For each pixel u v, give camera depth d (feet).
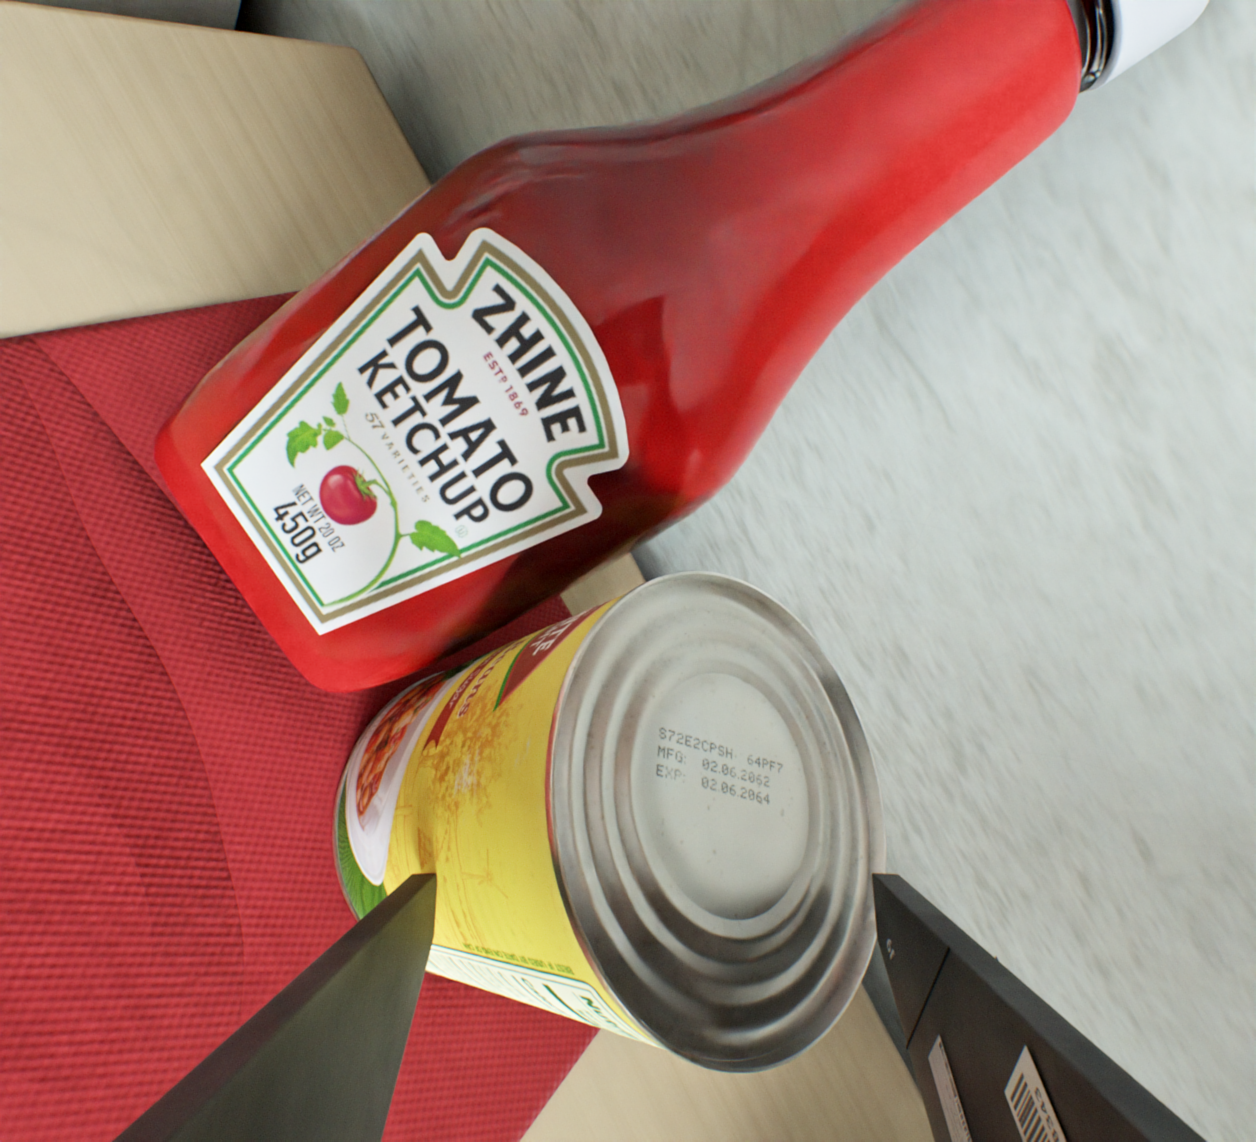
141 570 0.549
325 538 0.488
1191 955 0.652
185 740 0.533
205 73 0.713
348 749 0.595
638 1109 0.653
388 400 0.462
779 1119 0.736
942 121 0.407
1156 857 0.639
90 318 0.585
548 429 0.448
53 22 0.643
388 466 0.471
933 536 0.659
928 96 0.405
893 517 0.677
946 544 0.654
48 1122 0.442
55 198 0.599
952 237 0.563
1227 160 0.455
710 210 0.419
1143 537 0.554
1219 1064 0.674
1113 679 0.606
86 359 0.572
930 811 0.776
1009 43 0.396
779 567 0.786
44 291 0.573
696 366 0.433
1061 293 0.531
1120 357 0.523
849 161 0.412
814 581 0.763
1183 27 0.415
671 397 0.435
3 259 0.564
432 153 0.908
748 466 0.764
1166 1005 0.685
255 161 0.715
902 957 0.373
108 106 0.648
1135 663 0.590
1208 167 0.461
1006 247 0.543
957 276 0.570
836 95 0.412
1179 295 0.491
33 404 0.543
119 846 0.495
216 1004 0.501
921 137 0.409
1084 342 0.533
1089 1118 0.219
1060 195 0.512
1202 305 0.485
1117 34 0.402
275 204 0.713
